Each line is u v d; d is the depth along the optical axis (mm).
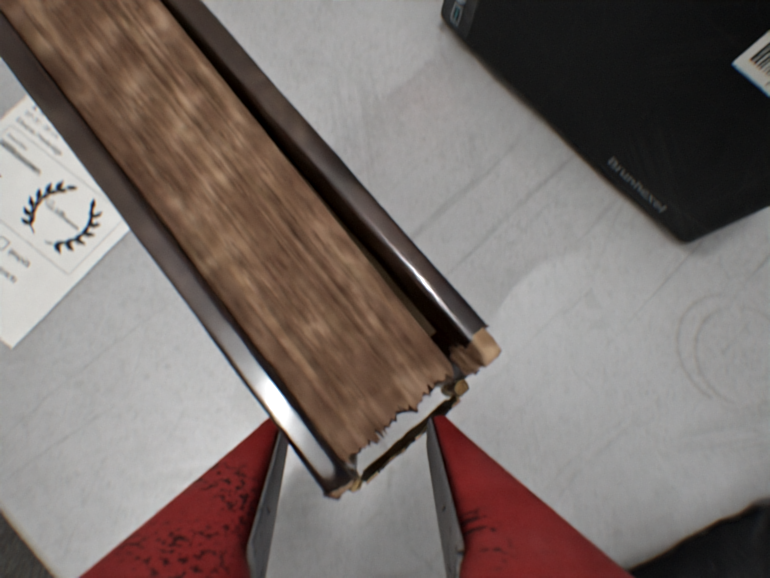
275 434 124
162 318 298
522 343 312
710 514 299
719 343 322
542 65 306
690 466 304
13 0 118
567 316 318
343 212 117
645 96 268
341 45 346
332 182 111
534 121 345
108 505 275
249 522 97
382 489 288
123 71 116
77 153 108
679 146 274
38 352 289
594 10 255
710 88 239
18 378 285
